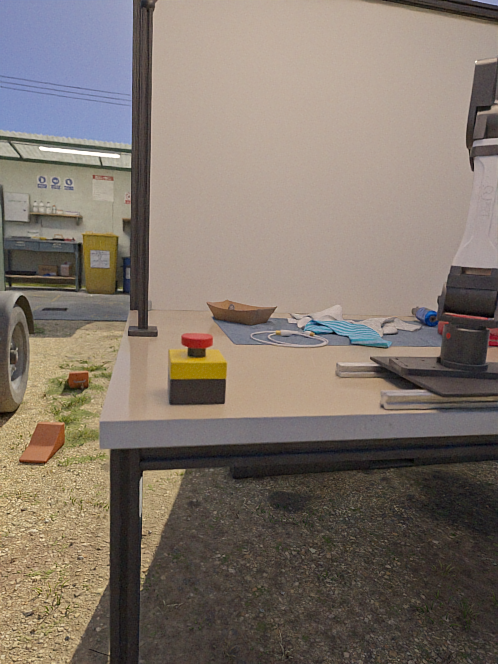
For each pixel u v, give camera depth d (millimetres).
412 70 1374
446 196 1473
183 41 1228
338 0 1292
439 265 1513
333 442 566
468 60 1405
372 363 737
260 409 554
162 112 1249
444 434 587
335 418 549
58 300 6751
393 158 1412
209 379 556
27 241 7629
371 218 1433
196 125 1274
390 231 1454
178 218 1309
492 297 643
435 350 975
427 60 1378
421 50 1369
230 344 917
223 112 1282
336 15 1299
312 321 1125
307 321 1179
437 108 1412
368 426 561
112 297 7483
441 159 1446
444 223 1489
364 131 1377
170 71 1234
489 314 657
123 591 551
